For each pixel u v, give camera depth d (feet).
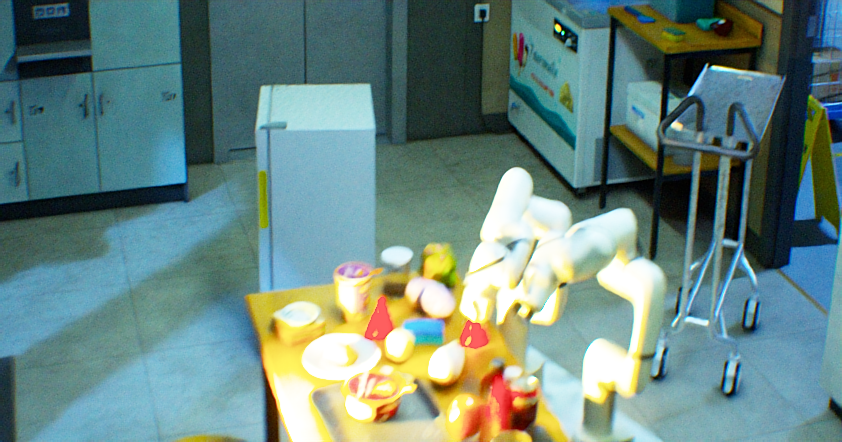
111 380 16.444
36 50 19.437
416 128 23.841
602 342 10.037
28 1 19.462
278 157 15.921
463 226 20.682
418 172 22.600
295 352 10.480
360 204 16.200
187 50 22.083
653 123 19.935
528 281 9.216
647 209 21.358
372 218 16.274
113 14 19.910
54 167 20.419
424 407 9.766
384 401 9.486
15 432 15.319
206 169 22.603
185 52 22.084
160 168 20.962
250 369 16.758
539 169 22.797
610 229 9.537
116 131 20.534
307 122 16.035
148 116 20.617
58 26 19.728
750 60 19.103
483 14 23.378
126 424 15.567
